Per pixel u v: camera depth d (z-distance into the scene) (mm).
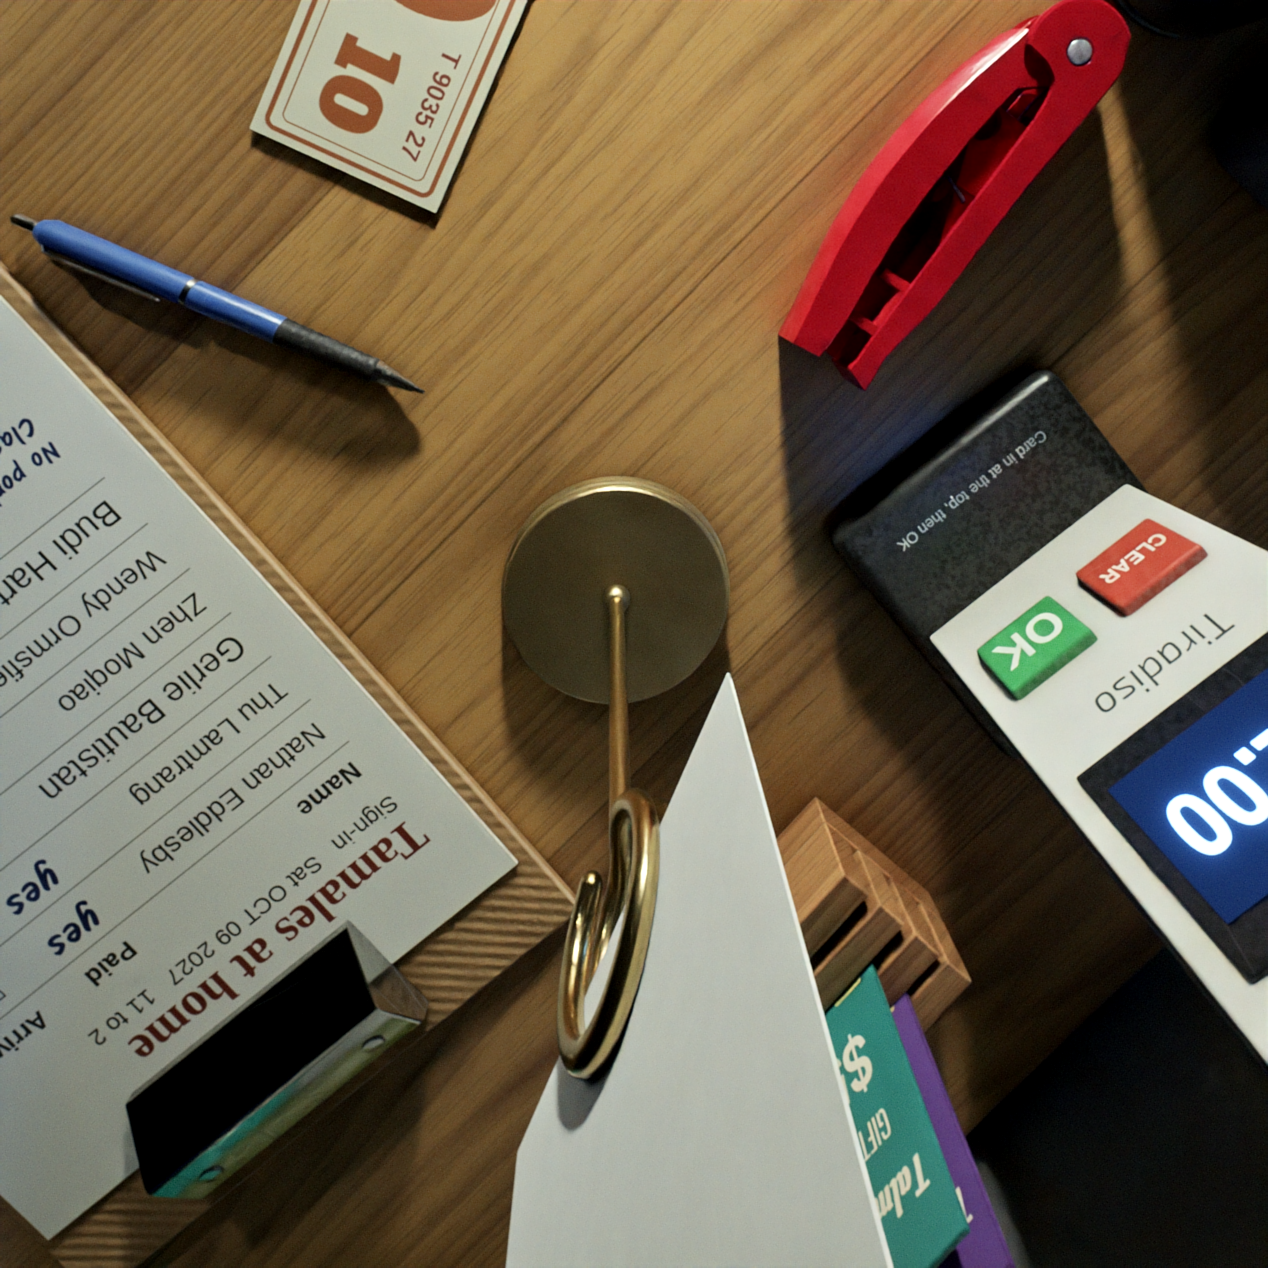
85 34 244
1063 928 293
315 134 249
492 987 285
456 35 247
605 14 251
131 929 270
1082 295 268
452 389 261
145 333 255
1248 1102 265
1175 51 261
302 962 270
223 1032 271
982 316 267
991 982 294
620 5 251
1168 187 266
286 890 271
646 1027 114
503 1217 294
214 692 263
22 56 244
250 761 266
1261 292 271
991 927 292
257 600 260
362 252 255
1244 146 247
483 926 278
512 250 257
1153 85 262
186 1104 267
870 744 282
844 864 255
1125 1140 281
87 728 262
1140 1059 293
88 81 246
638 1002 120
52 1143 277
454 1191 292
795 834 277
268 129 248
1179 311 270
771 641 276
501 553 268
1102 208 265
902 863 287
